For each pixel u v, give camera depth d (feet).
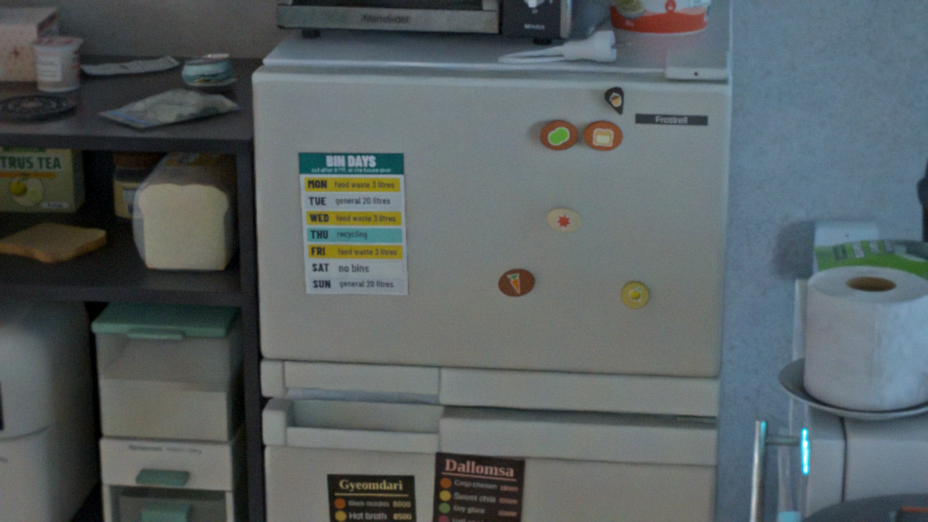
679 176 7.574
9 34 8.925
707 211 7.600
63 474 8.959
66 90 8.781
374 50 7.983
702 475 7.918
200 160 8.597
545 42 8.059
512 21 7.944
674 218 7.624
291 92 7.659
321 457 8.093
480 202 7.697
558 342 7.826
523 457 7.995
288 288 7.895
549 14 7.914
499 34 8.011
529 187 7.657
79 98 8.667
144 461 8.631
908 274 6.152
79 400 9.153
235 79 8.799
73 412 9.072
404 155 7.679
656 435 7.891
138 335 8.383
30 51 8.944
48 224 9.032
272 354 7.988
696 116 7.494
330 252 7.826
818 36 9.096
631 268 7.703
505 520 8.072
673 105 7.497
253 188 8.163
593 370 7.849
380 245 7.793
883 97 9.142
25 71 8.973
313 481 8.127
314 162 7.726
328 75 7.633
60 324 8.936
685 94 7.479
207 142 8.021
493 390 7.918
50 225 9.017
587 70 7.702
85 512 9.260
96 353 9.930
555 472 7.989
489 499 8.053
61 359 8.876
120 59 9.391
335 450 8.092
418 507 8.105
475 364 7.899
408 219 7.752
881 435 5.925
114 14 9.463
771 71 9.169
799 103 9.197
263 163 7.756
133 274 8.505
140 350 8.895
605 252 7.696
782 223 9.372
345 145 7.695
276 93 7.667
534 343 7.839
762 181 9.325
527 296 7.786
